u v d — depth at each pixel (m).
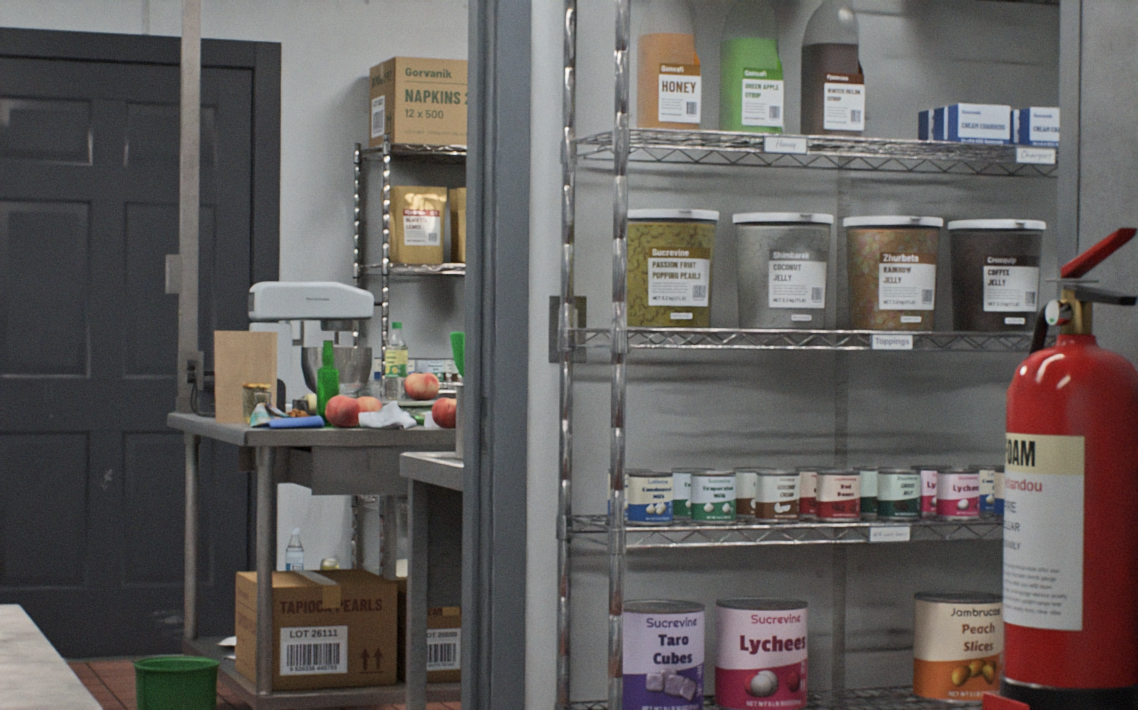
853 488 3.729
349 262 7.999
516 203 3.784
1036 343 2.422
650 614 3.639
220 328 7.853
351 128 7.995
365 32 8.008
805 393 3.981
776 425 3.963
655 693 3.639
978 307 3.867
